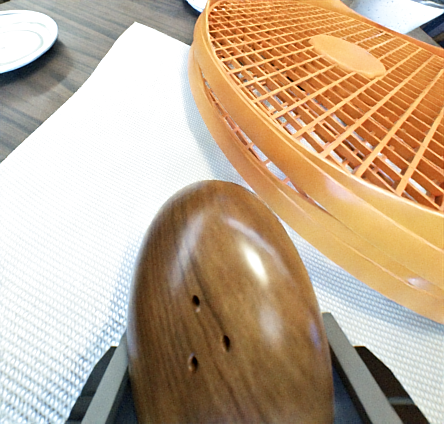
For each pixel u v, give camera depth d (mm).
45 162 132
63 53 206
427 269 69
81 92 176
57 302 92
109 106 171
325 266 119
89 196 123
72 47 215
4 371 78
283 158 93
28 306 90
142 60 219
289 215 103
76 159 137
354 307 108
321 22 261
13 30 206
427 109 138
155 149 151
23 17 212
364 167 92
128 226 116
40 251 103
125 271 103
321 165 82
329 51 181
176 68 219
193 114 180
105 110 167
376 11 315
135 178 135
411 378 95
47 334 86
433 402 91
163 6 318
